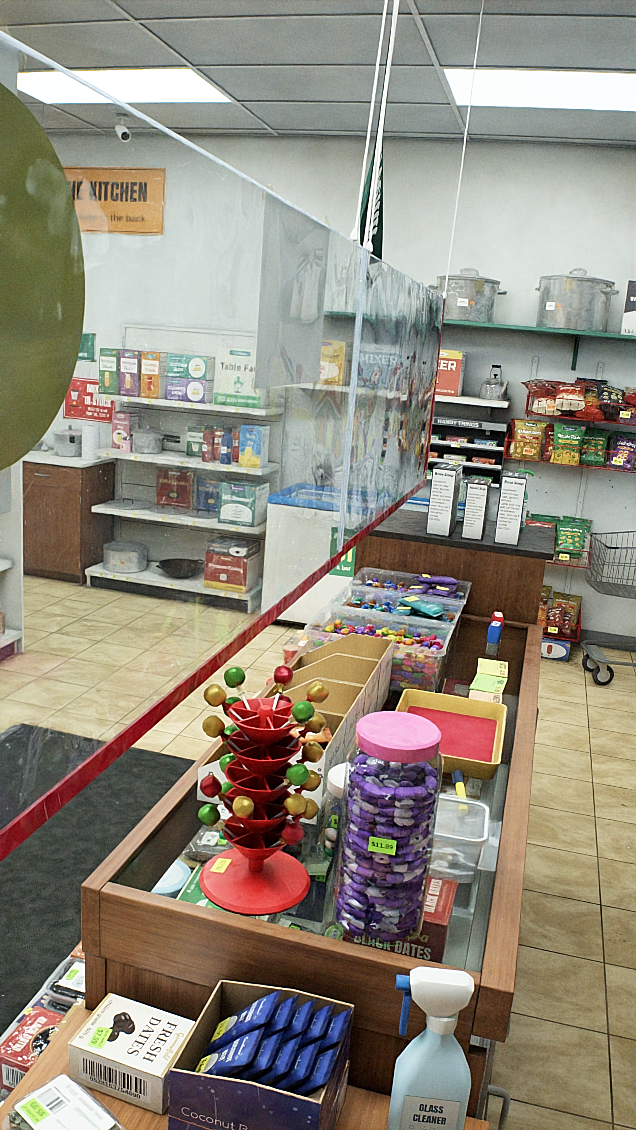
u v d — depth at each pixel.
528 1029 2.265
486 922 1.730
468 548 2.361
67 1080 0.940
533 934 2.664
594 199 4.959
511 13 3.131
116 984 1.110
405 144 5.159
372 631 1.972
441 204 5.186
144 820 1.246
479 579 2.372
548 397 4.873
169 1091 0.900
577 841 3.221
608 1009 2.357
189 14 3.405
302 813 1.118
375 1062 1.032
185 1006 1.088
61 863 2.814
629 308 4.700
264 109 4.778
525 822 1.328
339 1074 0.954
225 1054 0.921
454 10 3.154
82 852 2.886
